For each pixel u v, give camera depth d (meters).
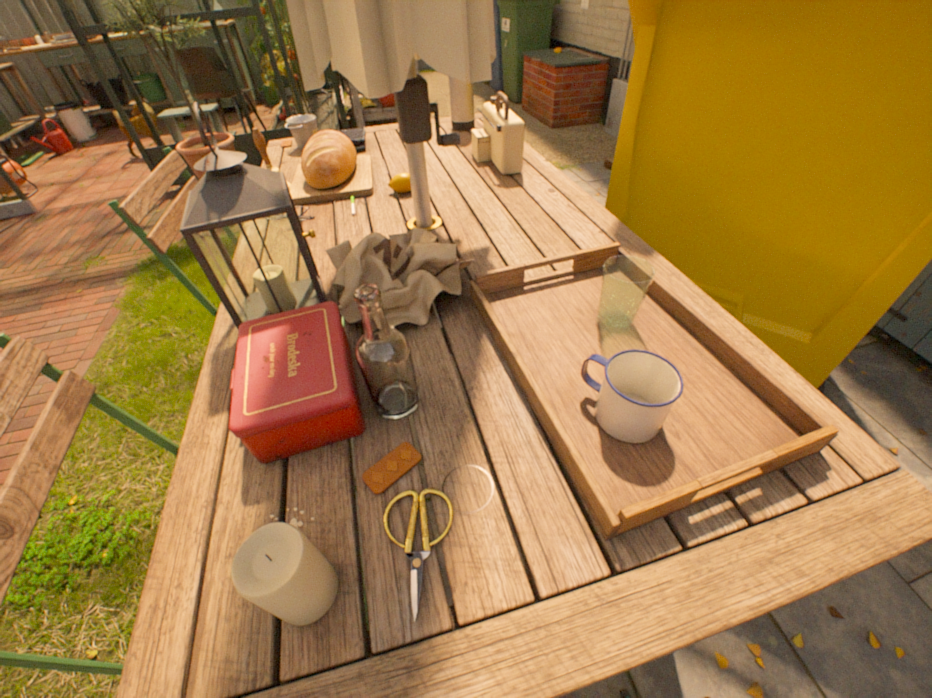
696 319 0.591
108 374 1.642
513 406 0.533
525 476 0.460
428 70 6.081
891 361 1.514
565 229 0.866
